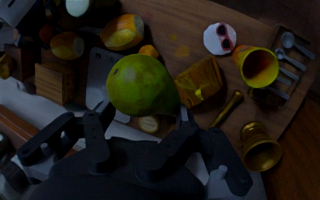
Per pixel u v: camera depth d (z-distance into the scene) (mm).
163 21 409
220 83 389
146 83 125
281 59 368
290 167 393
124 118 546
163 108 146
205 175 481
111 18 433
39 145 87
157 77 129
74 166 79
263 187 479
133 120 563
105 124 145
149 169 73
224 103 465
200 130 129
